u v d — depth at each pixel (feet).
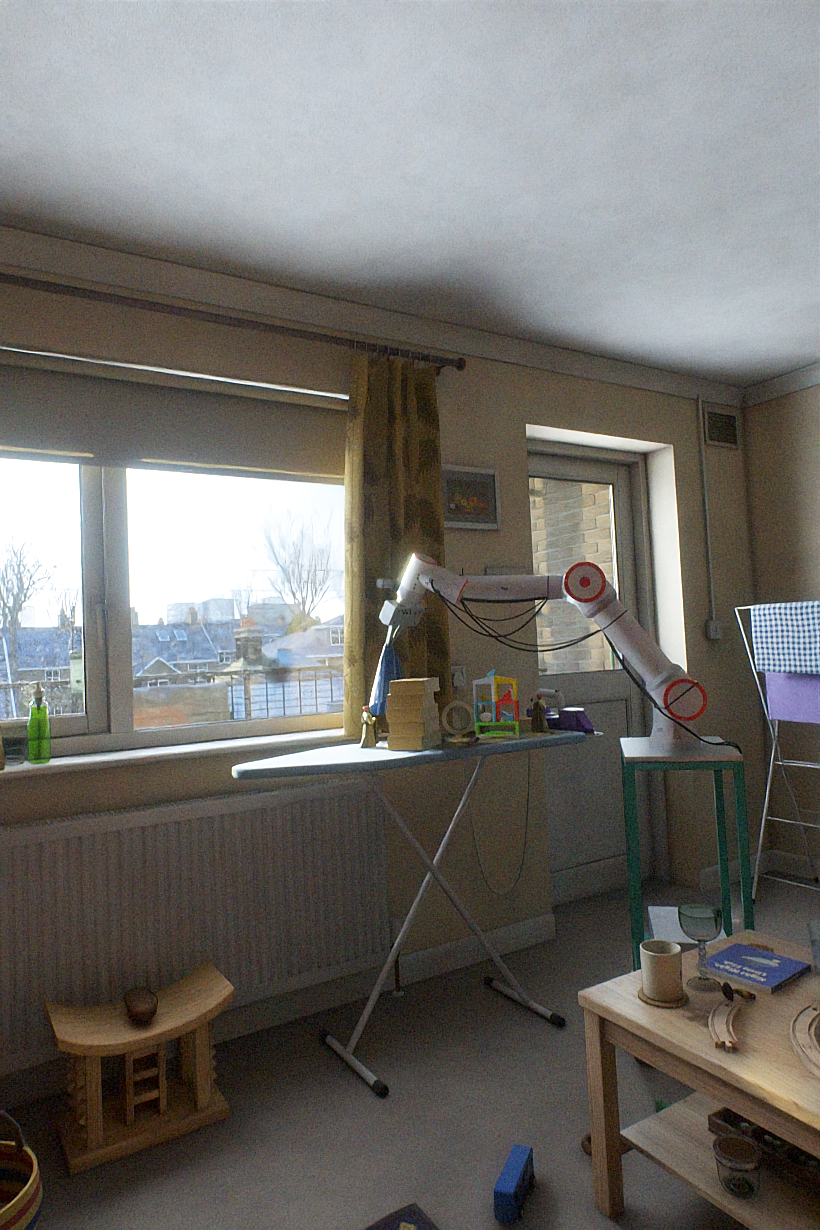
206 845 7.497
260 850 7.776
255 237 7.394
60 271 7.423
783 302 9.401
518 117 5.875
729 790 12.132
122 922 7.058
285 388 8.781
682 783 11.891
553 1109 6.370
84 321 7.532
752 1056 4.406
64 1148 6.003
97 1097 5.983
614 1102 5.211
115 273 7.665
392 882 8.906
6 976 6.548
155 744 8.069
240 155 6.172
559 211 7.186
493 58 5.272
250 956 7.658
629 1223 5.092
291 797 7.980
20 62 5.118
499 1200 5.138
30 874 6.692
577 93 5.647
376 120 5.836
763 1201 4.572
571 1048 7.310
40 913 6.727
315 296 8.622
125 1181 5.729
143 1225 5.274
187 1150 6.057
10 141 5.884
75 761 7.189
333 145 6.102
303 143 6.062
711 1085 4.479
